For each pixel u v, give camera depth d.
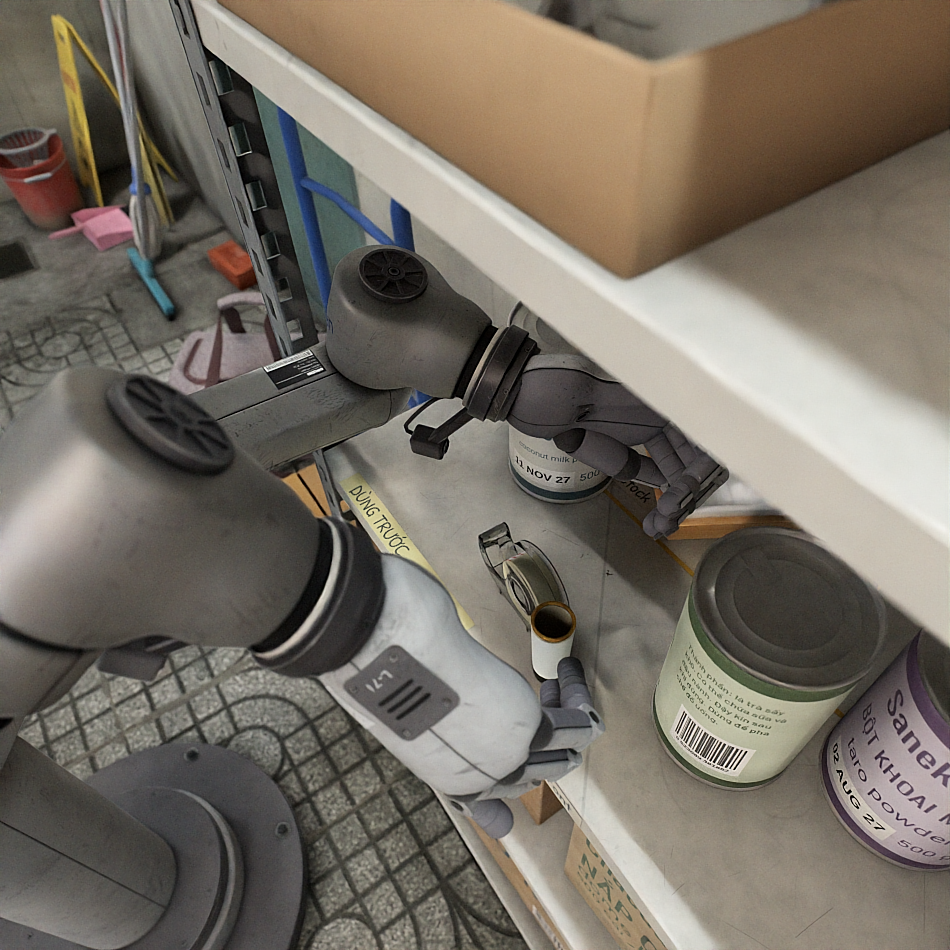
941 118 0.240
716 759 0.459
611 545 0.622
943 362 0.173
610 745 0.511
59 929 0.977
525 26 0.186
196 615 0.240
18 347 2.337
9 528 0.209
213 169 2.493
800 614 0.394
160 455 0.222
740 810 0.480
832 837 0.466
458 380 0.456
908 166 0.234
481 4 0.197
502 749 0.309
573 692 0.376
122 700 1.527
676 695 0.457
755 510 0.582
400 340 0.445
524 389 0.449
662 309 0.191
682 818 0.478
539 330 0.563
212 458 0.231
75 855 0.907
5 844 0.793
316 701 1.505
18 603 0.215
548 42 0.181
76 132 2.848
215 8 0.372
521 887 1.072
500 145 0.219
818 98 0.196
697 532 0.603
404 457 0.701
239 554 0.239
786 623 0.391
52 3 2.668
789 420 0.164
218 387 0.468
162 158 2.928
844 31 0.185
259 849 1.282
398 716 0.302
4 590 0.214
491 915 1.239
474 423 0.726
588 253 0.207
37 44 2.718
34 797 0.826
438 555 0.624
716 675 0.398
